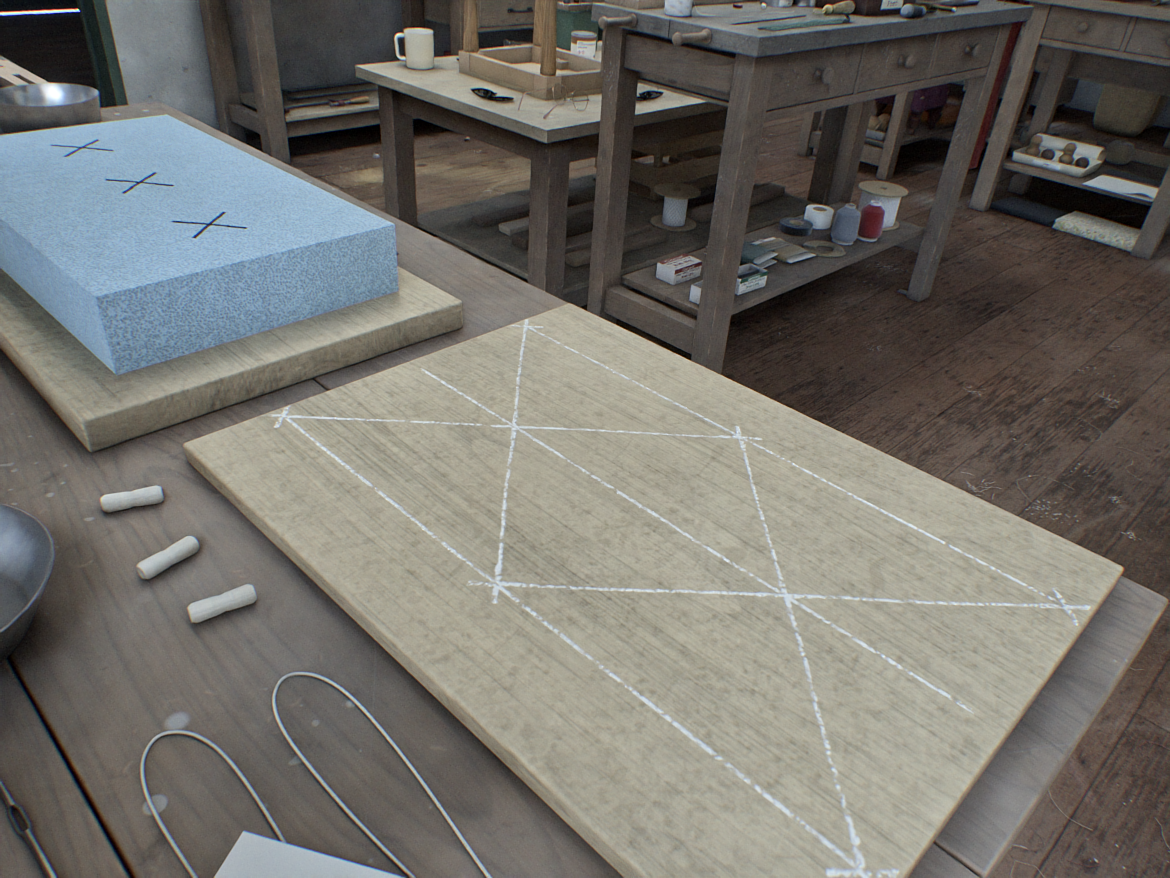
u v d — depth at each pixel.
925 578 0.422
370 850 0.303
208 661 0.368
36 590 0.378
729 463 0.494
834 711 0.351
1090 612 0.410
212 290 0.533
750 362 2.440
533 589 0.399
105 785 0.317
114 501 0.440
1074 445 2.177
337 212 0.621
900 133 3.938
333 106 3.782
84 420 0.473
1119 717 1.458
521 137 2.160
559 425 0.516
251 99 3.794
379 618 0.378
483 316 0.660
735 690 0.357
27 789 0.313
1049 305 2.916
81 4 3.457
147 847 0.299
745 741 0.336
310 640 0.381
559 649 0.369
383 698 0.357
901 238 2.674
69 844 0.297
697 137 3.014
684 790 0.316
